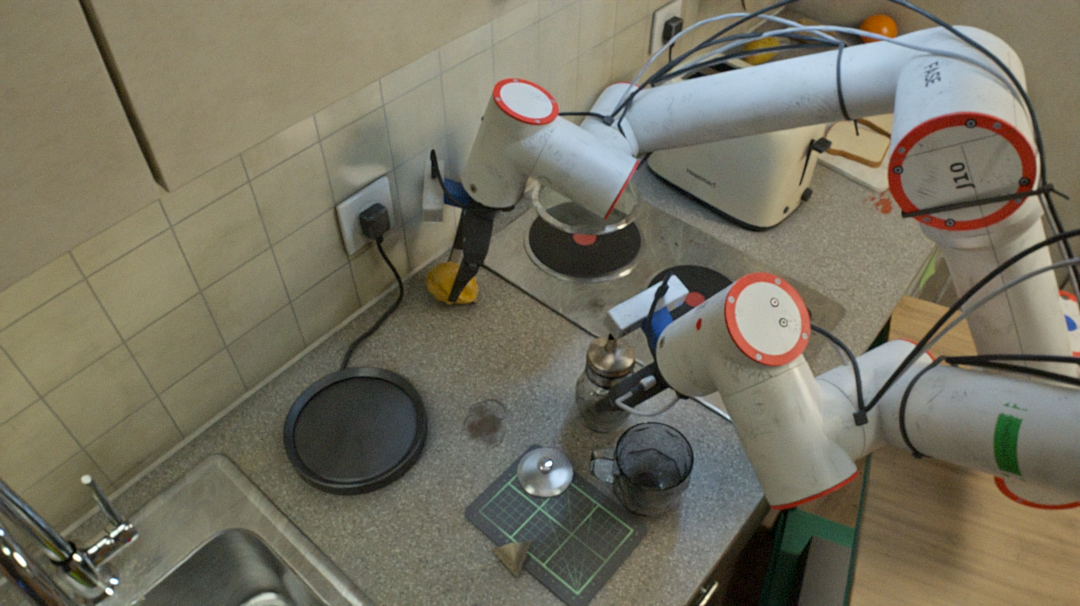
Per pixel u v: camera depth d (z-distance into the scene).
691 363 0.658
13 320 0.669
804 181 1.194
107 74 0.346
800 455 0.585
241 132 0.425
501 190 0.893
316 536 0.849
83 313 0.727
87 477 0.719
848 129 1.381
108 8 0.330
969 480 0.955
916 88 0.624
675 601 0.802
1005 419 0.498
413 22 0.486
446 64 0.970
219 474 0.898
